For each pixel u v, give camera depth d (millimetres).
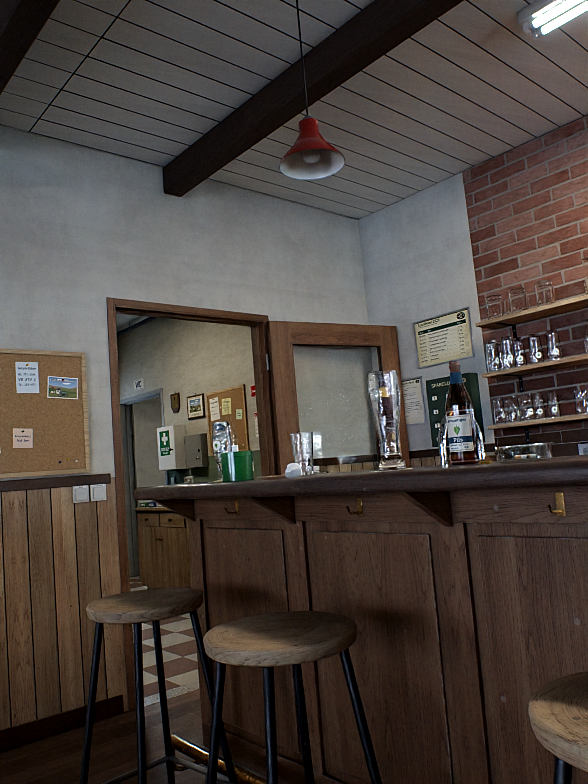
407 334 4399
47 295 3151
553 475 1119
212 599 2319
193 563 2407
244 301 3955
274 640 1308
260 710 2098
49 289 3162
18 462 2938
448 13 2572
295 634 1342
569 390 3526
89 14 2409
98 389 3257
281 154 3664
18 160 3147
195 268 3752
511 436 3792
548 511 1354
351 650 1791
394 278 4493
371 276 4658
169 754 2024
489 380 3911
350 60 2582
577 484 1089
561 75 3068
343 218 4663
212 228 3875
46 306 3140
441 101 3232
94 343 3278
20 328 3042
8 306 3019
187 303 3682
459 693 1512
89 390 3225
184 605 1778
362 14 2501
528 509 1389
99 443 3219
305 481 1614
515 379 3781
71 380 3157
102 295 3344
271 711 1238
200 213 3832
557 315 3589
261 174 3895
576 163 3510
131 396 7477
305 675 1925
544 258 3649
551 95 3243
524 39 2771
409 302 4389
